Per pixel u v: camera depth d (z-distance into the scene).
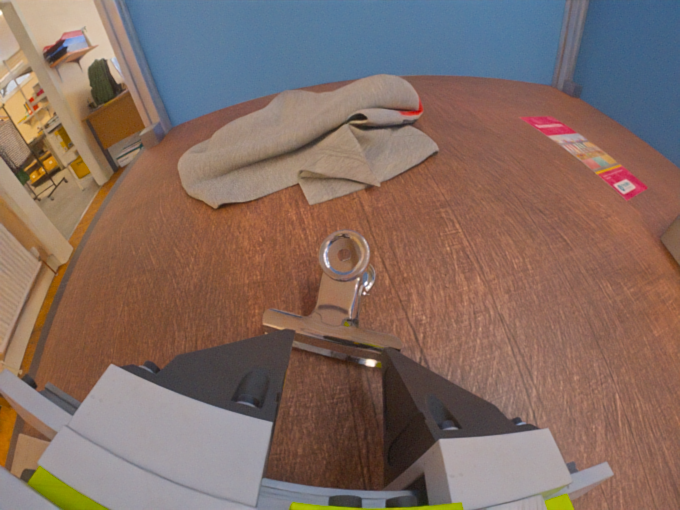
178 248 0.228
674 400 0.078
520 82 0.473
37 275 1.210
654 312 0.119
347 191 0.239
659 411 0.080
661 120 0.240
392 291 0.175
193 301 0.189
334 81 0.481
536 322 0.144
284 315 0.154
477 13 0.362
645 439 0.074
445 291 0.170
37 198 2.650
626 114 0.316
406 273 0.182
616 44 0.262
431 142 0.254
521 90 0.428
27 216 1.067
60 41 1.068
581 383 0.112
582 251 0.169
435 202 0.222
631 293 0.135
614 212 0.190
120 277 0.218
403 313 0.165
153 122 0.435
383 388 0.106
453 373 0.137
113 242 0.256
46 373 0.154
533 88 0.447
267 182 0.263
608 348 0.118
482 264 0.178
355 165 0.233
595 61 0.334
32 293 1.129
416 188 0.236
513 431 0.059
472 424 0.064
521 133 0.296
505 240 0.188
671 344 0.100
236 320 0.176
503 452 0.051
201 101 0.458
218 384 0.062
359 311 0.160
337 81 0.482
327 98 0.310
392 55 0.445
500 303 0.158
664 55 0.181
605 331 0.126
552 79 0.465
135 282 0.210
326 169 0.238
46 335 0.186
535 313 0.148
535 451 0.050
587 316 0.136
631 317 0.124
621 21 0.225
